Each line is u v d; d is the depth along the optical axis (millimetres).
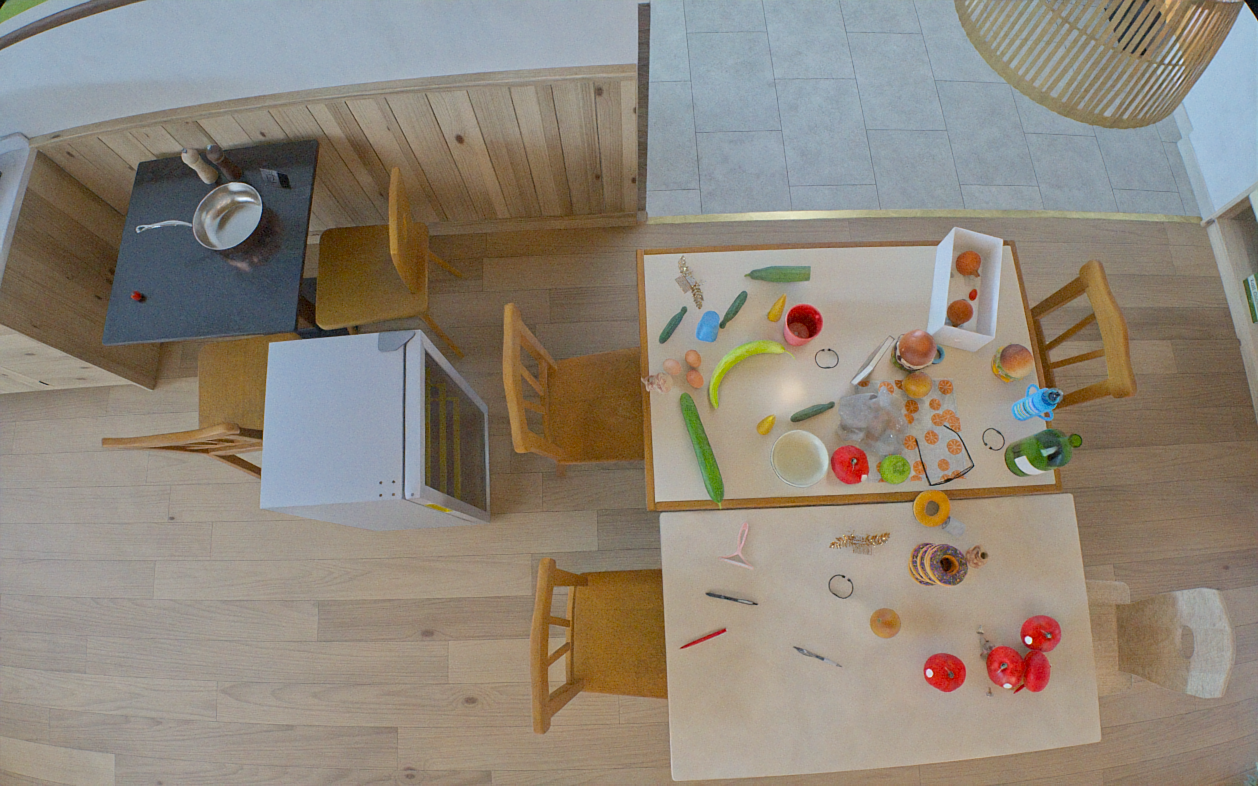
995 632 1688
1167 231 2771
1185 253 2744
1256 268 2621
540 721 1542
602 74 1912
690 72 2991
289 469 1721
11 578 2508
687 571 1743
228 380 2207
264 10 1615
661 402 1838
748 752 1636
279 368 1787
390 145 2215
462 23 1733
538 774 2319
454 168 2368
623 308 2724
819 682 1672
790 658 1687
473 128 2156
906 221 2793
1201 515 2472
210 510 2563
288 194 2036
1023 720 1633
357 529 2536
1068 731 1621
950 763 2292
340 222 2680
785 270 1864
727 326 1886
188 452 2046
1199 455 2529
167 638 2448
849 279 1912
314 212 2592
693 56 3013
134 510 2569
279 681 2407
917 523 1759
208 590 2490
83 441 2643
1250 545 2435
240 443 2025
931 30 3039
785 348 1867
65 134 1935
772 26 3050
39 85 1717
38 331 2057
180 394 2681
